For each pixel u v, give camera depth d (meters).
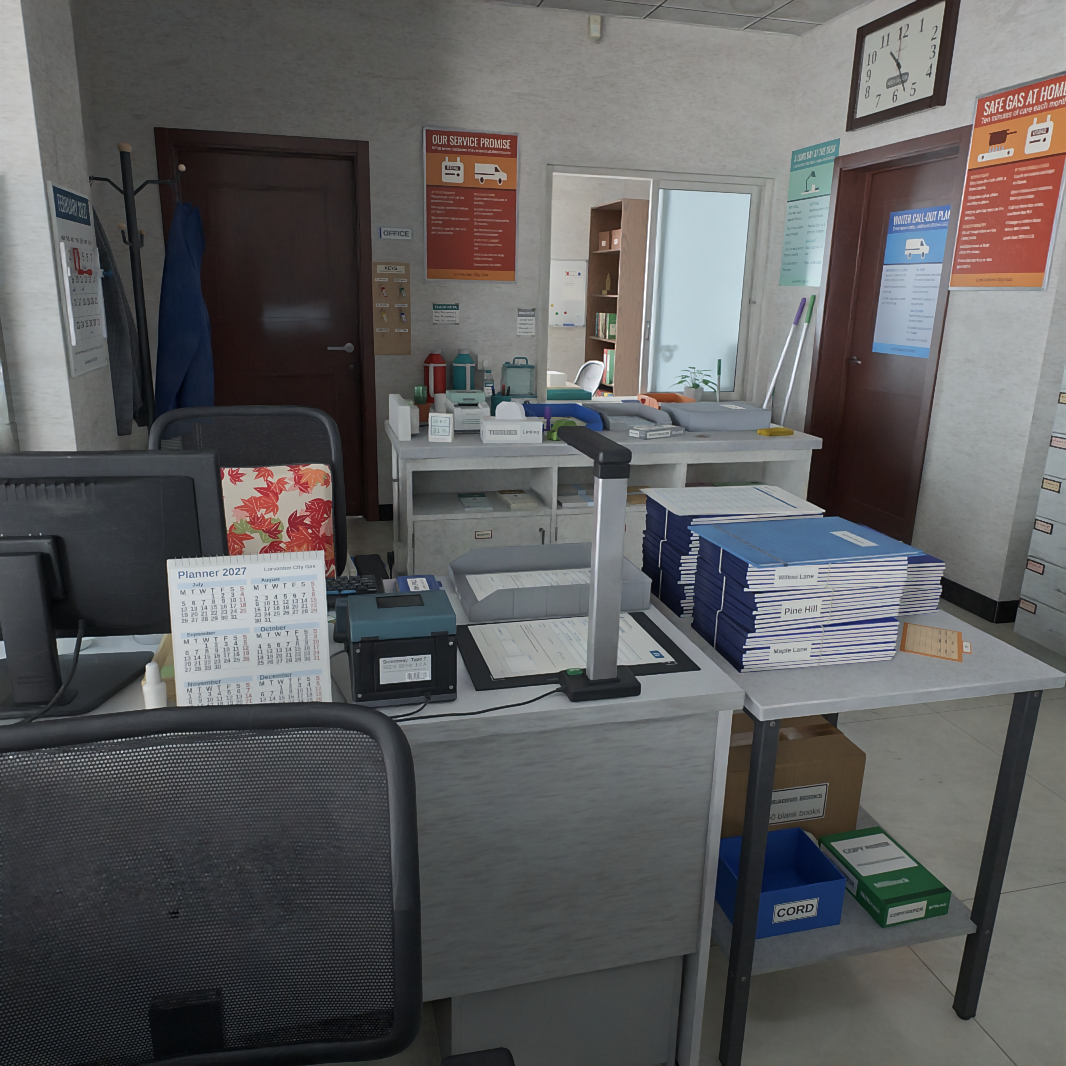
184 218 2.795
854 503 4.838
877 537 1.471
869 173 4.534
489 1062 0.772
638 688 1.225
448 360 4.840
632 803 1.289
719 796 1.315
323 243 4.599
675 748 1.281
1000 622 3.633
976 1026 1.612
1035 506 3.524
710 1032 1.585
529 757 1.222
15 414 2.258
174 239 2.789
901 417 4.421
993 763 2.532
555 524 2.951
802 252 4.917
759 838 1.368
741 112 4.870
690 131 4.827
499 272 4.767
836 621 1.408
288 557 1.114
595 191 8.255
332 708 0.867
